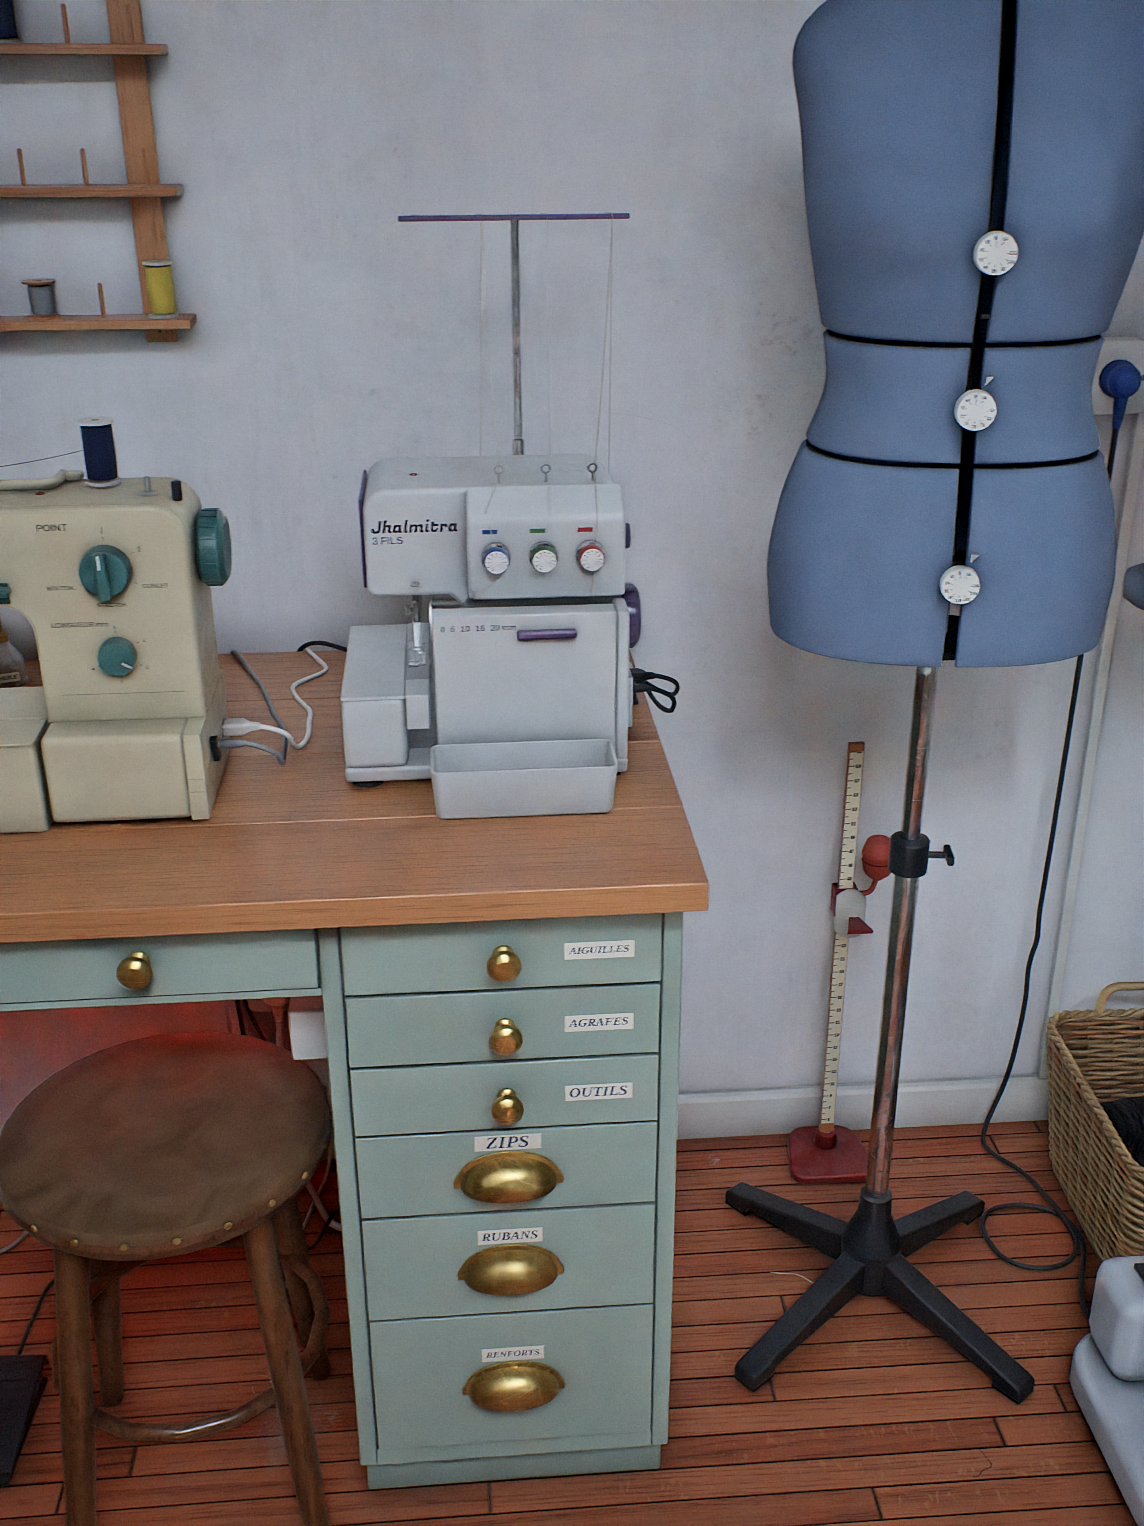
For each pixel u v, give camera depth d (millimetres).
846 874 1954
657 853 1345
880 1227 1831
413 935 1333
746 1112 2152
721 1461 1669
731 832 1983
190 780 1379
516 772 1385
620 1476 1652
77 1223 1344
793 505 1457
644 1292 1522
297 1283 1688
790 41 1603
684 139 1634
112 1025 2028
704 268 1690
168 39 1557
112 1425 1462
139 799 1383
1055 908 2070
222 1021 2039
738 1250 1962
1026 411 1368
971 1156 2128
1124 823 2024
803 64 1311
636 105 1616
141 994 1329
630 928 1348
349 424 1729
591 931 1346
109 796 1379
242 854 1347
